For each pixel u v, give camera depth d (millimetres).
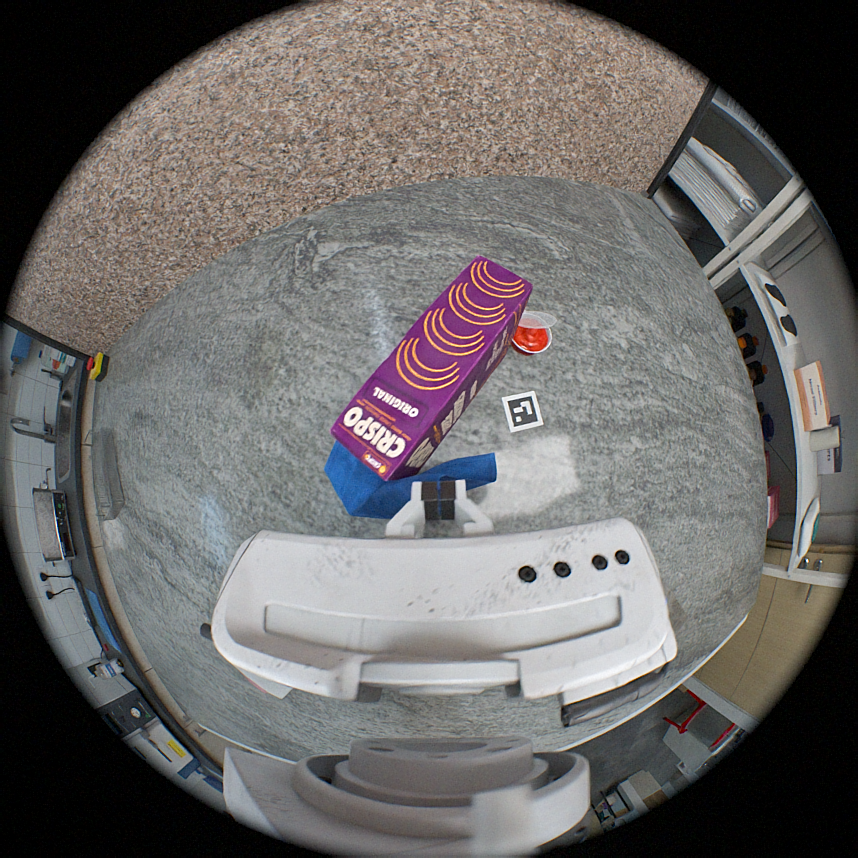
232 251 440
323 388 380
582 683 55
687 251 421
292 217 437
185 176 198
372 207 436
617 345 380
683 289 399
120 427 387
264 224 421
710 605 292
